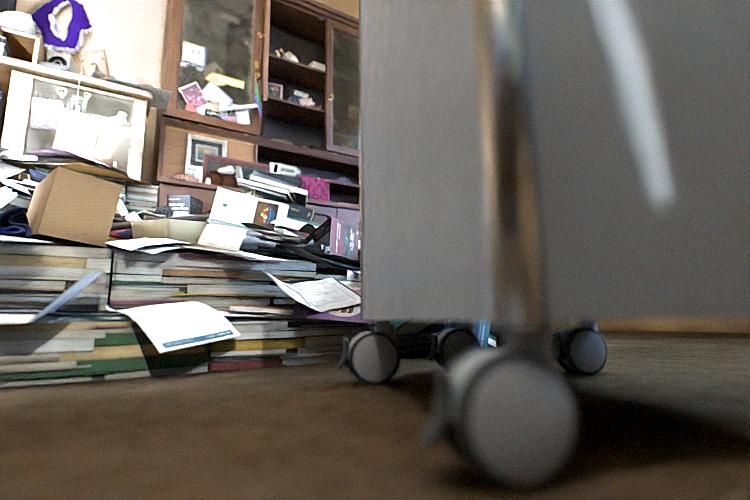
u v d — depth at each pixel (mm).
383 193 542
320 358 889
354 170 2971
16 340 632
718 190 294
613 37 298
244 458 292
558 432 237
